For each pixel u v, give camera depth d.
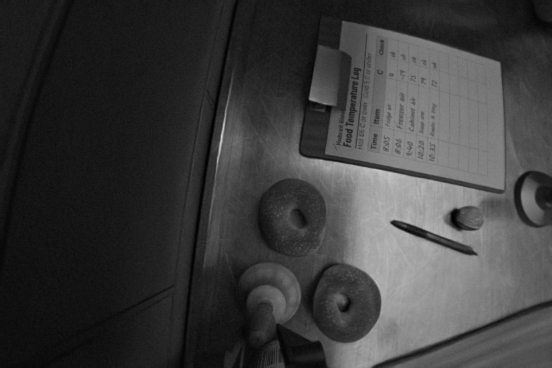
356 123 0.387
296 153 0.387
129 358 0.174
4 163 0.079
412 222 0.368
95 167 0.132
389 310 0.349
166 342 0.246
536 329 0.323
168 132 0.219
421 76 0.398
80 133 0.118
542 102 0.394
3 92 0.075
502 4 0.429
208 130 0.331
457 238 0.362
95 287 0.137
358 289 0.332
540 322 0.324
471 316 0.342
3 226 0.080
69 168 0.113
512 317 0.334
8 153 0.080
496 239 0.359
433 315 0.345
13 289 0.084
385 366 0.329
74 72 0.107
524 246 0.356
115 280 0.157
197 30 0.248
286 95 0.402
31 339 0.092
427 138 0.382
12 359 0.084
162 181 0.218
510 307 0.341
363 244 0.365
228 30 0.358
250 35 0.421
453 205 0.370
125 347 0.169
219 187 0.340
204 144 0.322
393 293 0.353
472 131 0.382
